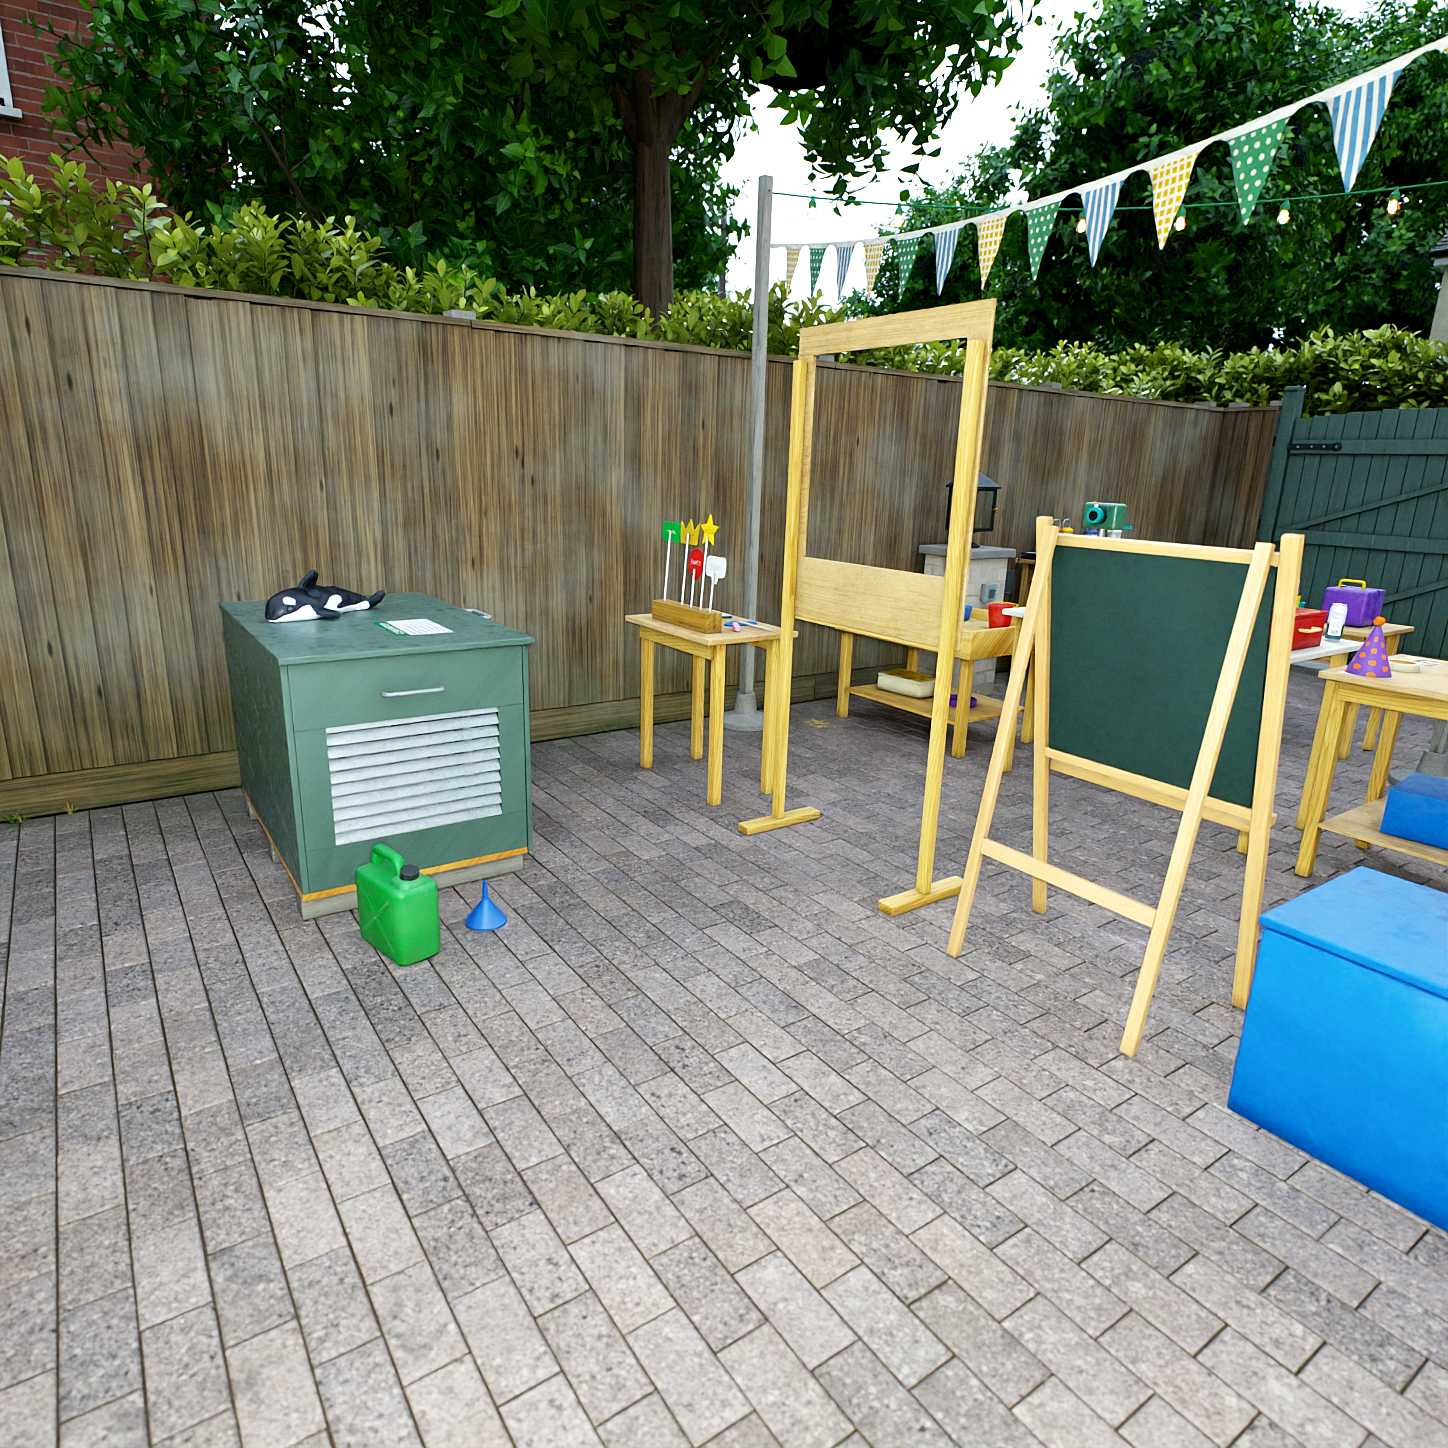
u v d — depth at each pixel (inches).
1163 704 88.00
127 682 130.43
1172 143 552.12
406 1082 76.52
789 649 126.39
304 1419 49.50
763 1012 87.98
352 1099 74.27
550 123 235.47
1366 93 70.19
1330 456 252.26
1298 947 69.88
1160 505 265.09
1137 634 88.05
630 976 93.26
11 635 121.72
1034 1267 60.42
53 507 121.10
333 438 138.12
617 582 171.05
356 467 141.00
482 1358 53.15
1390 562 244.01
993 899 112.63
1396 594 243.07
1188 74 539.55
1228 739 83.69
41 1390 50.62
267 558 136.79
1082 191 96.01
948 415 209.11
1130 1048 82.38
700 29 210.47
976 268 1236.06
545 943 99.17
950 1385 52.44
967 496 98.32
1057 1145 71.52
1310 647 126.20
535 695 167.16
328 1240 60.83
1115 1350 54.90
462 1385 51.59
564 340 154.64
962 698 164.87
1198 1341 55.62
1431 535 235.90
